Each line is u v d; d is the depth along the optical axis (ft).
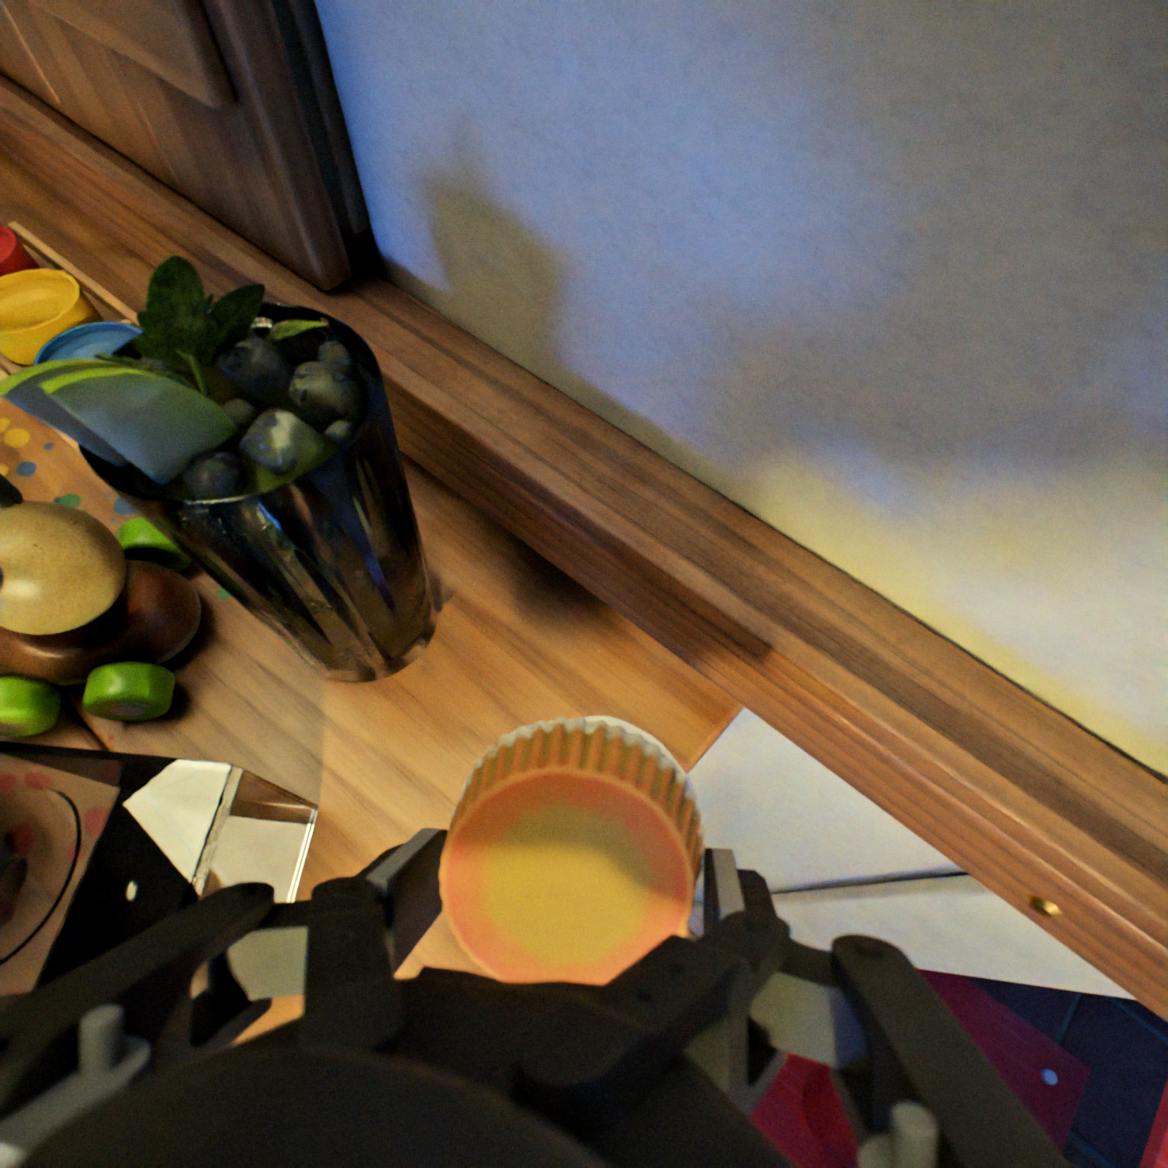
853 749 0.668
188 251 0.960
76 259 1.378
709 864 0.505
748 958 0.365
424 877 0.521
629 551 0.693
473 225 0.748
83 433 0.485
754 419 0.670
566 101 0.556
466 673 0.959
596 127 0.554
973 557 0.607
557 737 0.521
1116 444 0.457
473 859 0.476
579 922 0.471
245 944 0.414
